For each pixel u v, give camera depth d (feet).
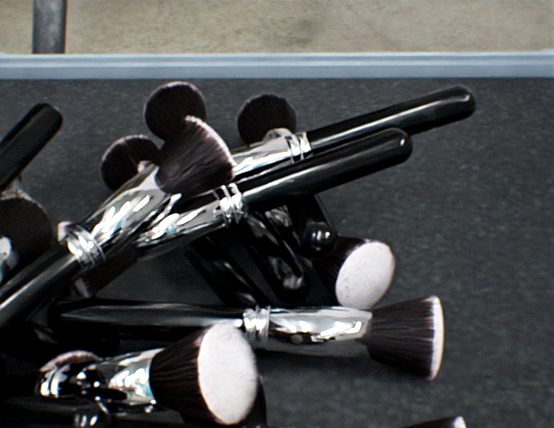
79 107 1.954
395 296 1.458
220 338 1.049
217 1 3.651
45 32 2.633
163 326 1.299
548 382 1.306
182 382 1.033
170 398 1.050
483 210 1.622
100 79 2.046
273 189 1.393
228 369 1.041
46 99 1.985
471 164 1.733
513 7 3.507
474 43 3.293
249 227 1.458
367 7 3.556
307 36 3.385
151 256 1.382
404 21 3.450
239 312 1.301
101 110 1.941
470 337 1.381
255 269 1.523
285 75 2.022
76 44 3.407
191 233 1.379
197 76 2.037
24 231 1.390
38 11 2.638
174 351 1.054
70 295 1.402
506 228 1.580
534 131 1.813
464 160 1.745
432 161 1.747
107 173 1.639
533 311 1.419
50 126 1.500
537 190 1.663
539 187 1.669
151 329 1.300
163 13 3.585
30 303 1.252
